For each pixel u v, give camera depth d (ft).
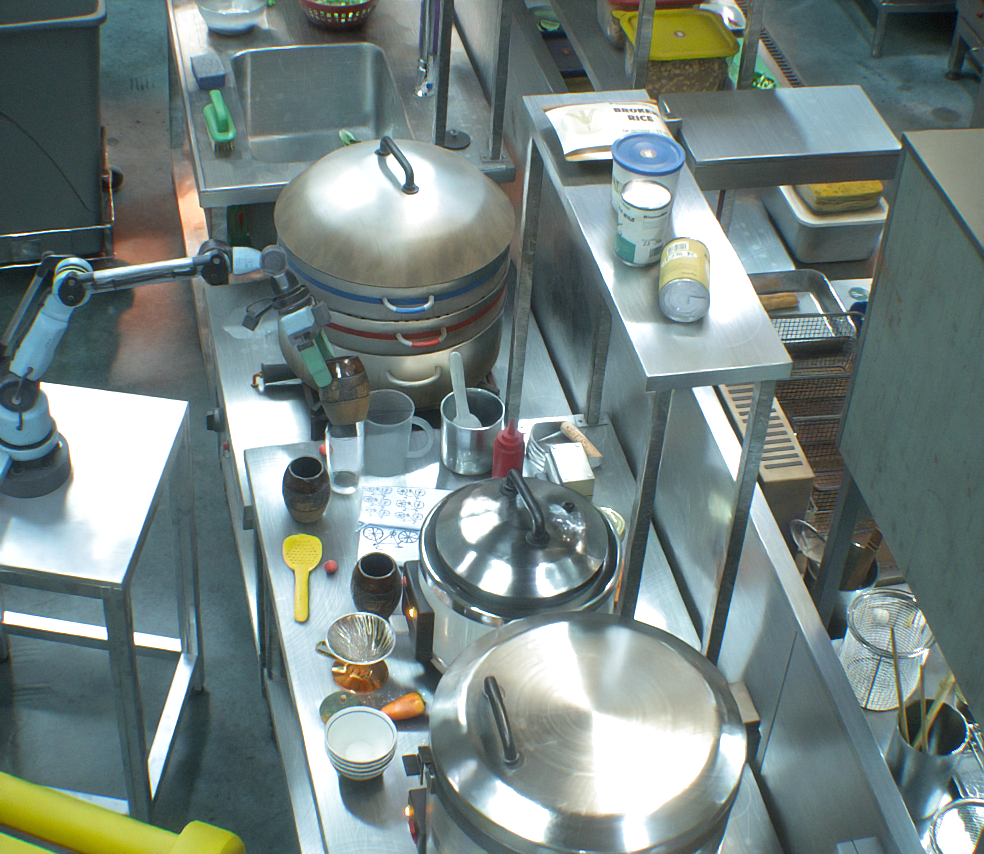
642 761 8.614
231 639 14.243
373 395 12.646
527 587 9.992
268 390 13.273
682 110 11.667
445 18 13.320
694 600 11.111
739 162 11.326
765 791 10.170
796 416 11.982
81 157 16.335
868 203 13.326
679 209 9.911
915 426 8.222
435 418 13.166
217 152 14.106
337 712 10.004
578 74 14.825
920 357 8.101
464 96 14.900
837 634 10.374
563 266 13.266
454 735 8.709
